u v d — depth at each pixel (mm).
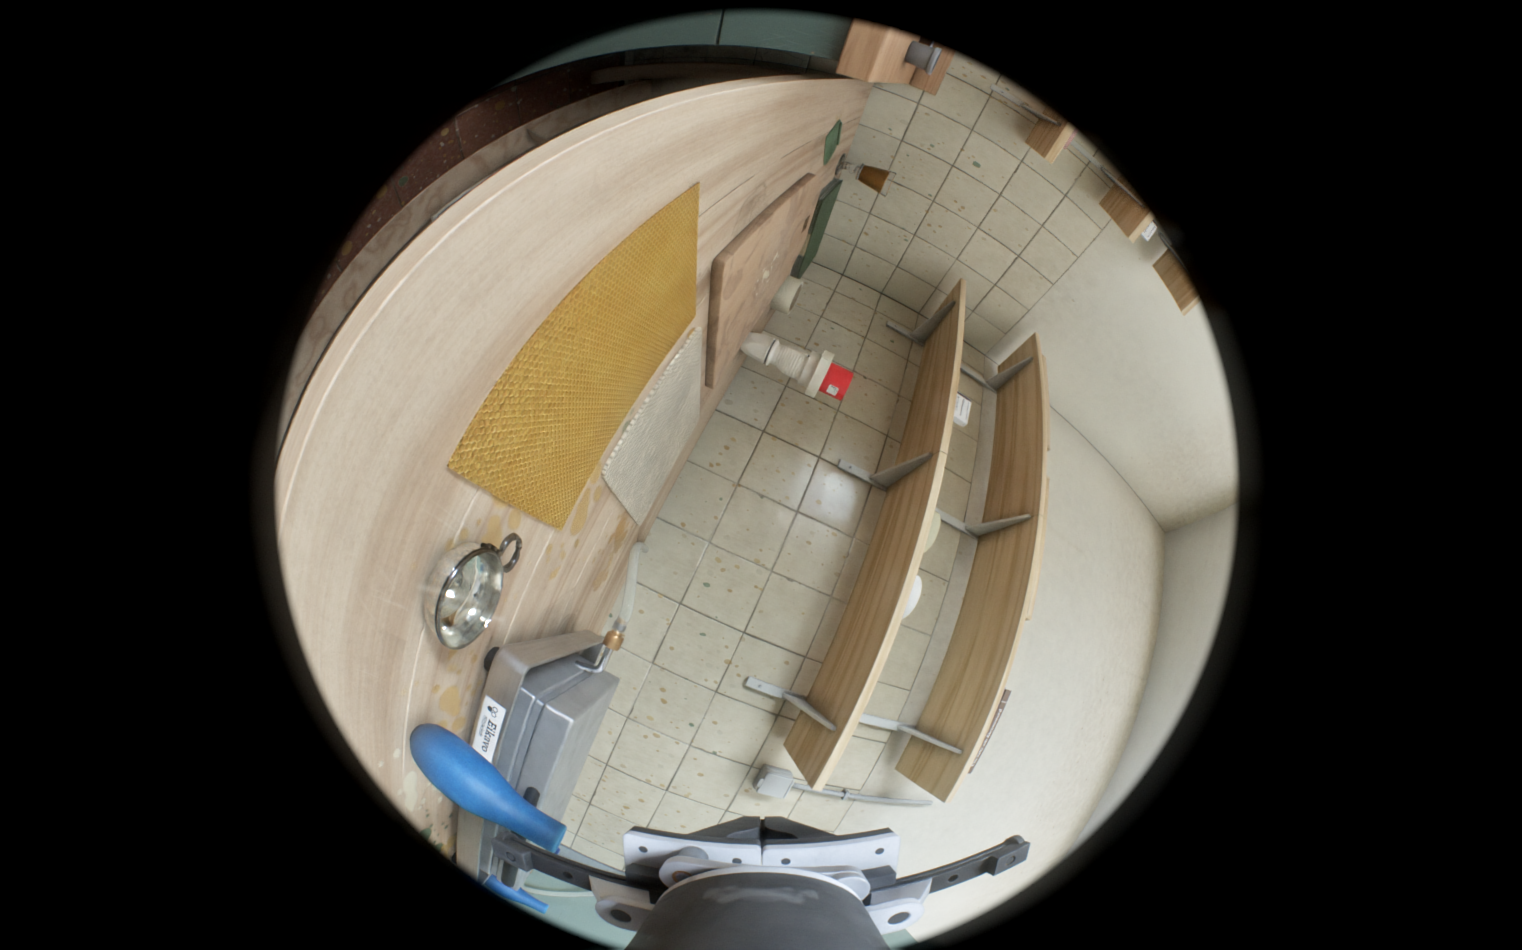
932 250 911
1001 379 1053
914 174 692
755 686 748
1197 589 756
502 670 243
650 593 795
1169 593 997
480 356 150
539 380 214
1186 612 793
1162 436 826
